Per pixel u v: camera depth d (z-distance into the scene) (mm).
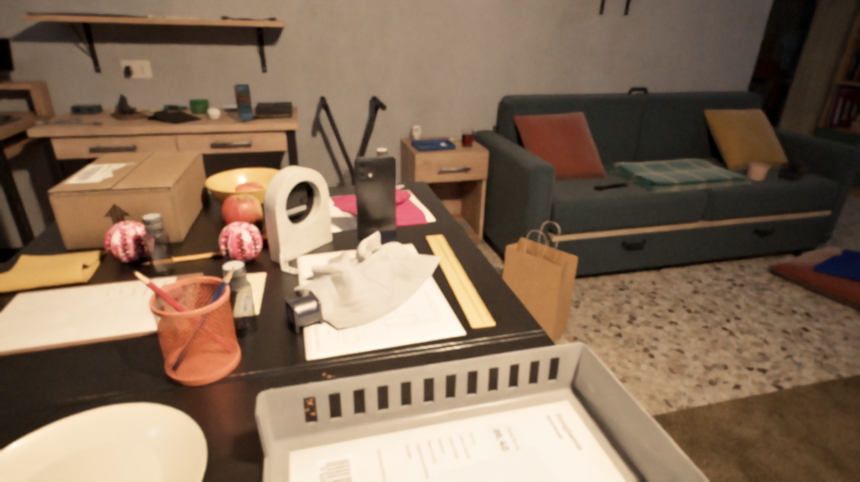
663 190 2295
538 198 2118
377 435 485
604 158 2783
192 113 2236
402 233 956
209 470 448
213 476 443
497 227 2514
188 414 510
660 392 1667
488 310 707
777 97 6073
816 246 2677
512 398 534
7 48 2002
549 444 478
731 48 2999
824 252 2473
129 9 2142
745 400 1622
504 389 528
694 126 2854
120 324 650
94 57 2177
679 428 1505
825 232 2682
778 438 1477
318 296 690
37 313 669
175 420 482
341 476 440
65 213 829
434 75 2598
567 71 2783
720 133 2747
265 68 2371
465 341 638
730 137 2716
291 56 2382
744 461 1397
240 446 474
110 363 582
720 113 2784
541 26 2640
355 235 942
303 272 799
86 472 436
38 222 2393
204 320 550
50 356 592
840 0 4089
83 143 1941
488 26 2567
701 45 2937
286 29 2329
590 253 2289
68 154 1943
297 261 836
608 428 493
